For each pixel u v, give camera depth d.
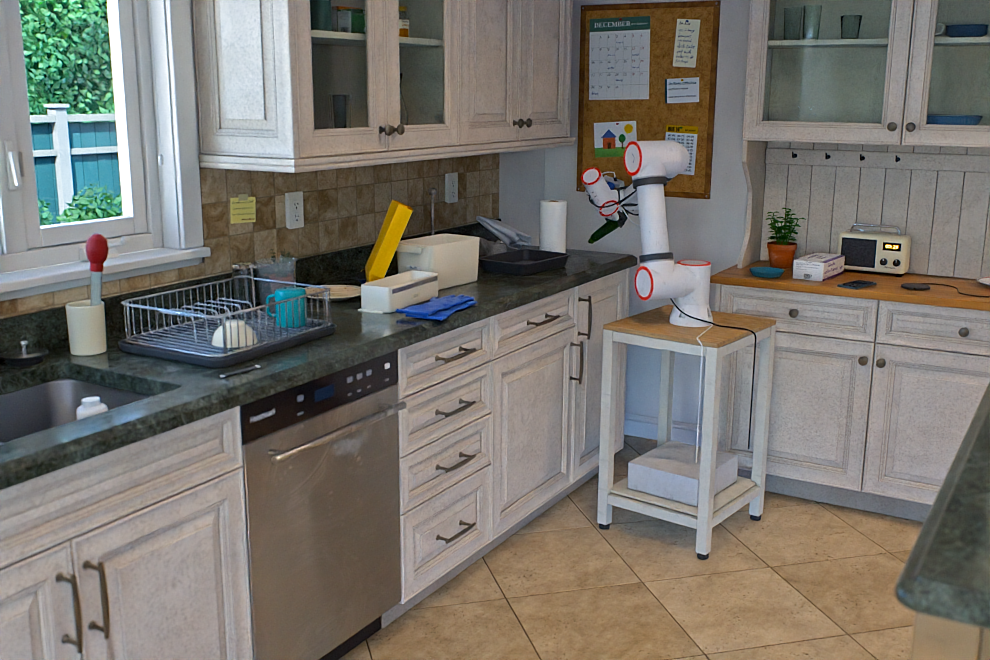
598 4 4.498
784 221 4.265
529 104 3.888
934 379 3.672
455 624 3.107
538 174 4.736
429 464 3.058
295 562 2.566
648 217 3.537
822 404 3.891
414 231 3.920
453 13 3.376
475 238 3.499
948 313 3.608
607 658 2.927
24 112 2.560
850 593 3.315
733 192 4.361
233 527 2.363
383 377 2.789
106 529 2.045
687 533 3.755
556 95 4.051
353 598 2.797
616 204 3.914
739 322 3.670
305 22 2.773
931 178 3.953
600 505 3.768
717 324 3.599
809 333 3.861
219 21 2.846
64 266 2.656
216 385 2.299
